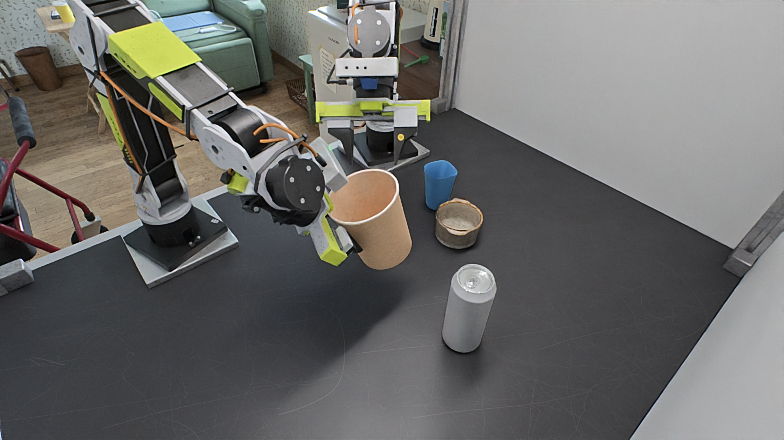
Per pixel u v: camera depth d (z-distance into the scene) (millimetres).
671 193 931
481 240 882
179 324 711
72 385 627
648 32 832
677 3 777
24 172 1593
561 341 704
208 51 2705
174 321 715
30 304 733
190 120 495
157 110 643
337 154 1115
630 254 862
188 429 584
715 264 847
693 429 310
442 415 607
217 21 2923
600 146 1012
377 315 734
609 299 774
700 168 865
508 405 621
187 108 478
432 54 1721
